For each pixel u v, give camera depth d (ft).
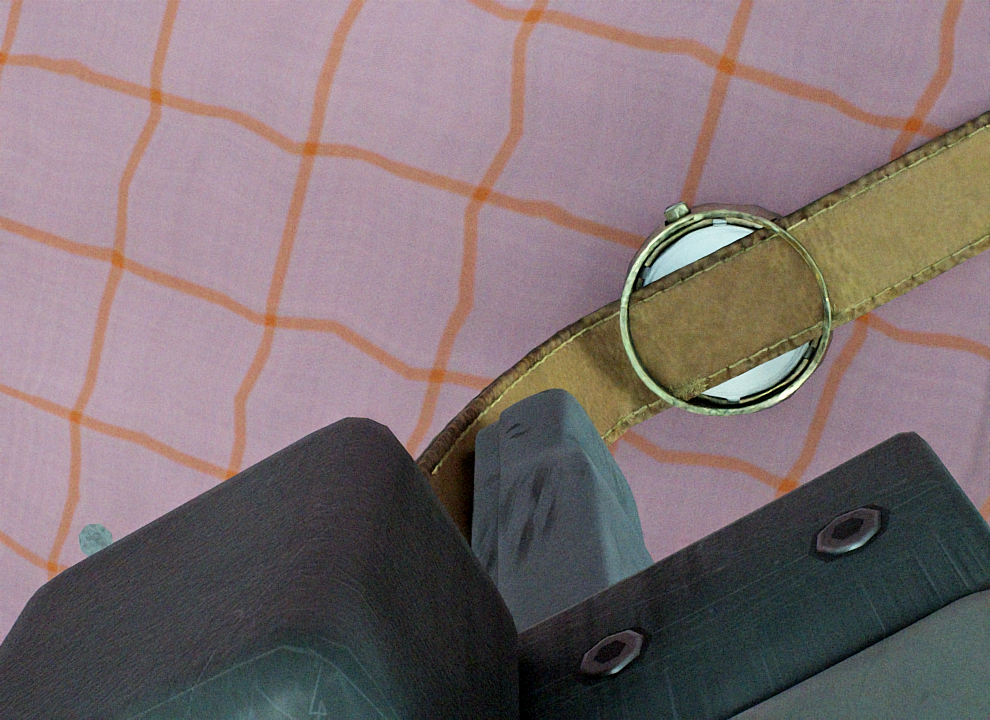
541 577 0.360
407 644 0.205
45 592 0.263
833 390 0.658
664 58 0.644
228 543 0.228
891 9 0.616
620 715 0.237
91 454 0.752
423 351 0.698
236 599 0.202
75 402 0.748
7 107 0.722
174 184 0.709
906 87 0.622
